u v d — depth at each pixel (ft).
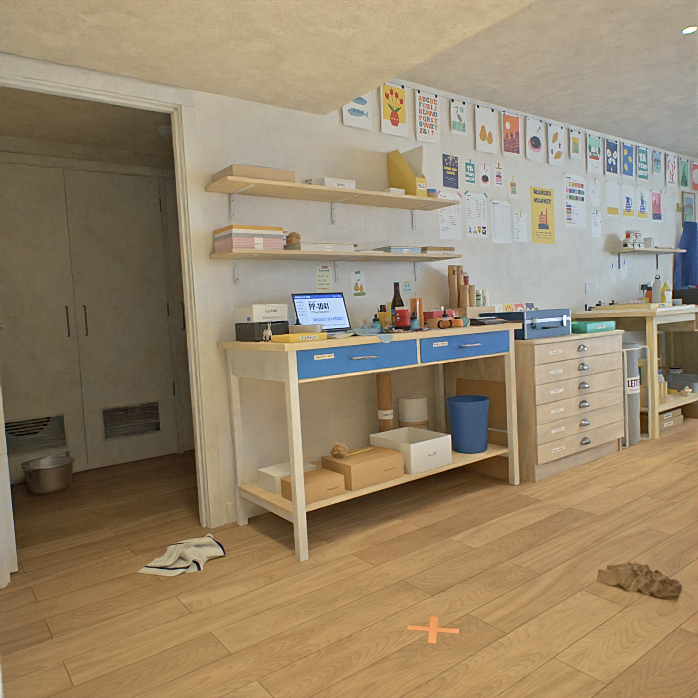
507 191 13.420
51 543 8.828
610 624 5.831
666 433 13.727
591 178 15.550
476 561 7.425
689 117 14.836
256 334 8.323
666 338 17.982
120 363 13.452
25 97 10.056
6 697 5.186
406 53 7.968
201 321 8.923
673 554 7.324
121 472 12.822
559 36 9.891
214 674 5.359
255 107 9.470
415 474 9.192
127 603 6.807
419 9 6.812
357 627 6.026
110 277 13.283
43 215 12.431
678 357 18.147
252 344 8.077
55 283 12.596
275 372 7.846
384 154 11.152
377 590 6.798
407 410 10.630
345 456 9.008
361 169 10.820
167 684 5.249
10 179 12.049
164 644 5.901
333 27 7.132
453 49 10.173
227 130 9.180
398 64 8.312
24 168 12.199
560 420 10.861
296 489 7.623
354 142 10.709
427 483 10.826
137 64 7.863
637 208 17.067
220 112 9.103
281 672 5.335
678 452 12.026
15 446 12.972
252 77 8.492
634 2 8.882
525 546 7.802
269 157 9.643
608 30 9.766
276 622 6.209
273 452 9.792
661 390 13.927
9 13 6.425
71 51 7.390
